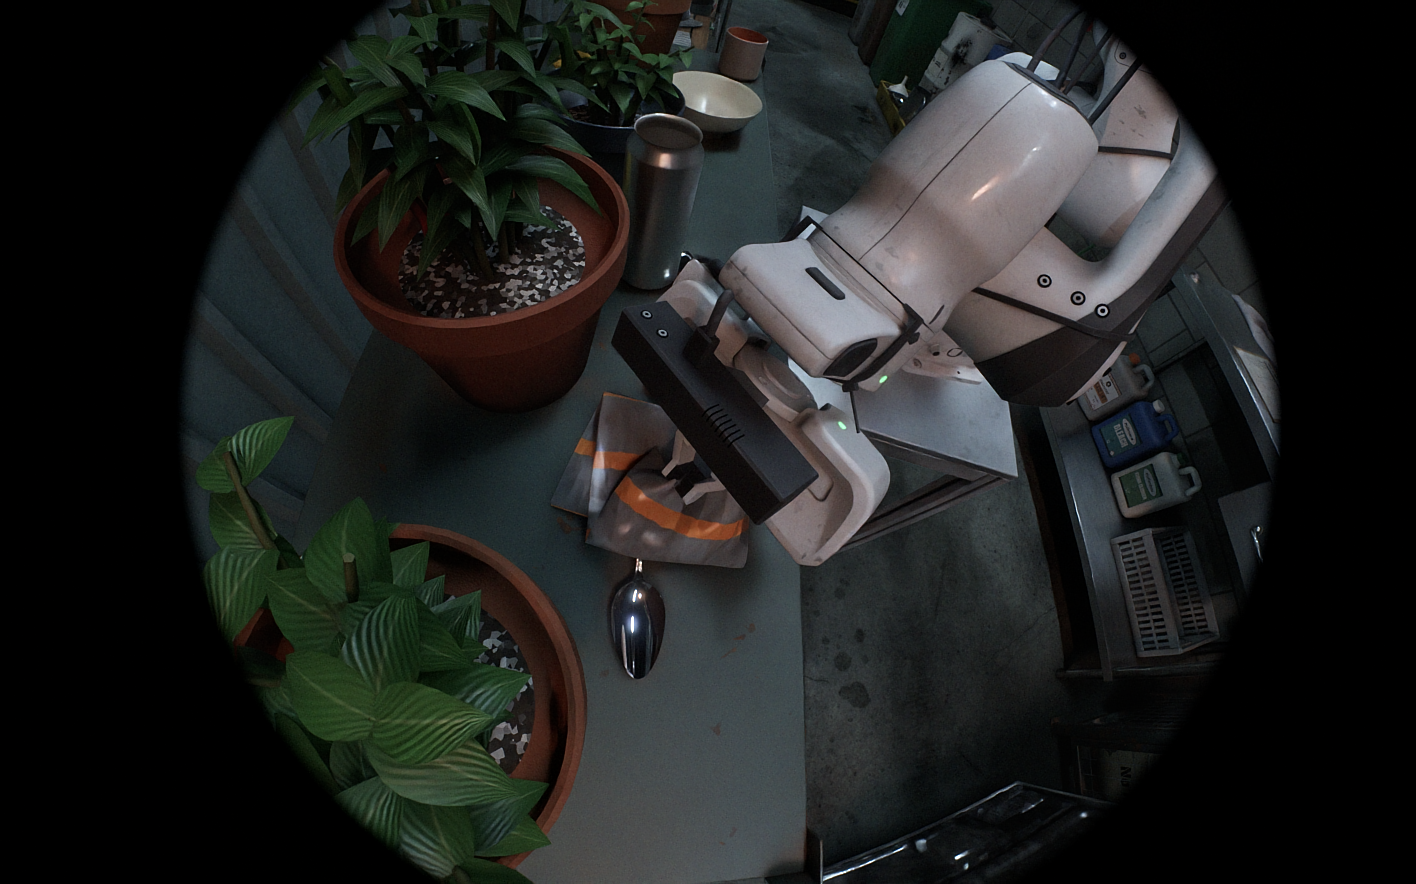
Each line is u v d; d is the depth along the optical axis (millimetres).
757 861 260
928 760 1059
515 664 208
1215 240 1266
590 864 237
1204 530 1260
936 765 1056
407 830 88
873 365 207
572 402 388
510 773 183
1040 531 1502
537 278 290
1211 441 1277
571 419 381
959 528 1420
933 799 1010
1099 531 1293
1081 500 1330
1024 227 180
